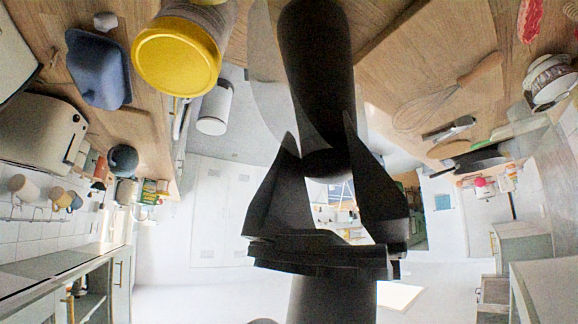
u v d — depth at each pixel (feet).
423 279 7.120
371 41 0.696
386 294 7.589
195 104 5.487
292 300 0.286
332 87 0.422
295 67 0.489
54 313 0.714
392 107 1.091
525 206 2.656
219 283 8.367
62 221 1.716
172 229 7.985
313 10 0.487
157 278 6.831
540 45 0.375
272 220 0.342
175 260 7.592
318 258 0.226
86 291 1.655
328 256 0.239
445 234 9.362
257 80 3.333
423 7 0.450
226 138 7.981
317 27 0.468
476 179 3.424
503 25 0.406
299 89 0.470
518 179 2.949
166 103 1.267
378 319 4.509
